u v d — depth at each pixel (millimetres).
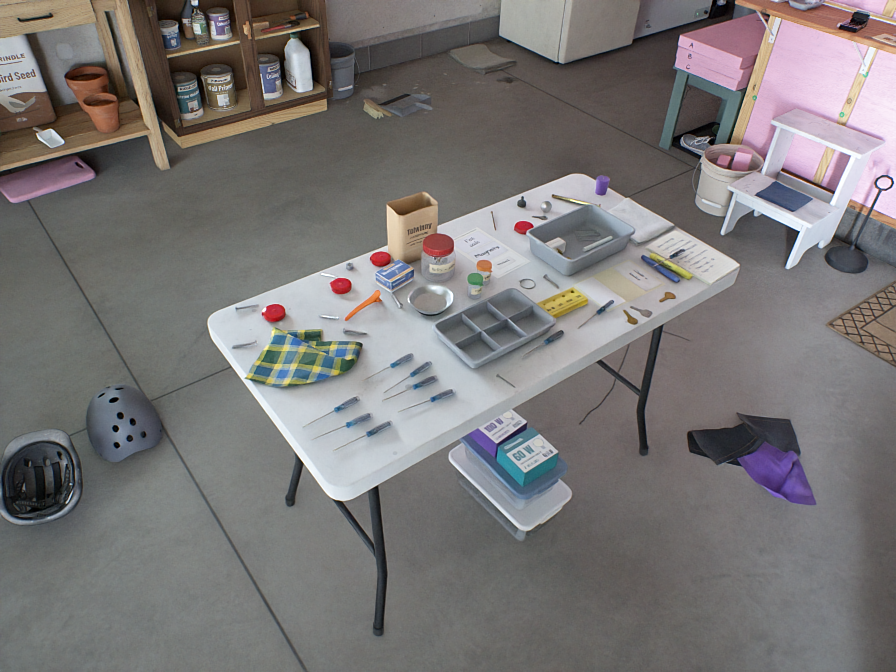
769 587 1998
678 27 5408
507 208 2052
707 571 2029
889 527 2154
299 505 2161
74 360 2604
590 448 2351
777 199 3062
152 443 2299
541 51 4828
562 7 4536
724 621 1921
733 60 3366
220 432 2366
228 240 3193
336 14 4318
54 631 1861
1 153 3278
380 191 3540
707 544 2094
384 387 1509
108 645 1837
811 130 3012
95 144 3377
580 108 4311
